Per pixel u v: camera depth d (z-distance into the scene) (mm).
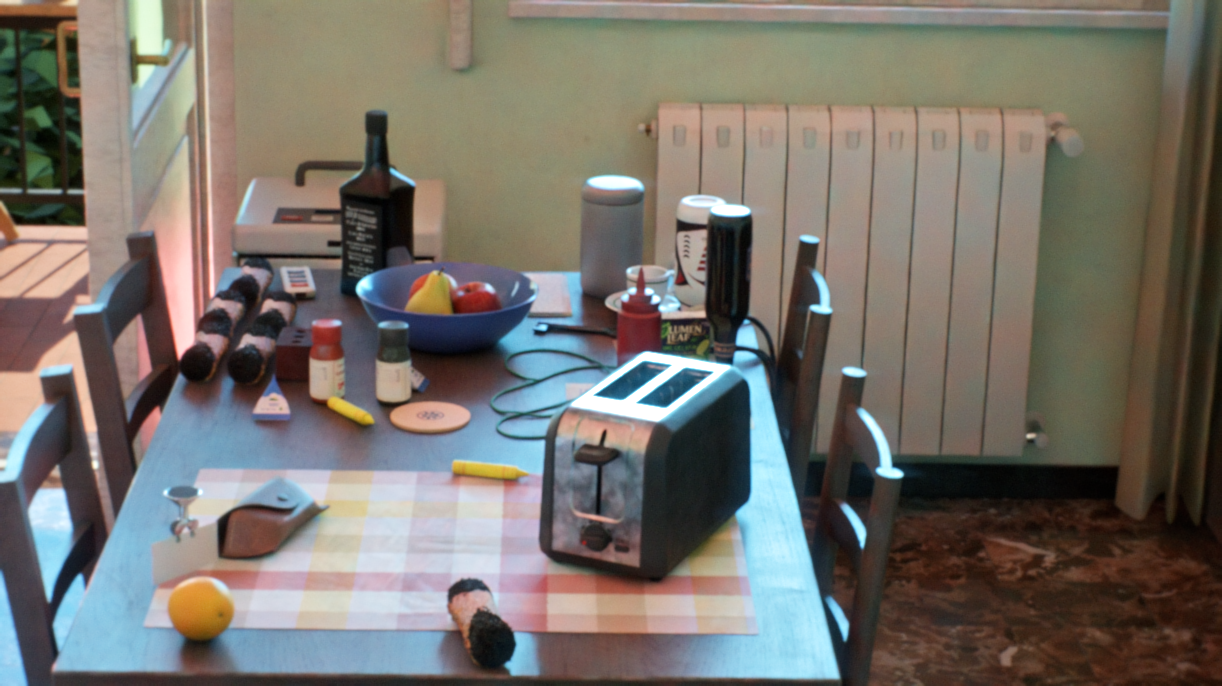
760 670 2532
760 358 3457
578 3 4686
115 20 3690
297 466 3038
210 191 4788
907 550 4772
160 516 2880
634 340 3131
